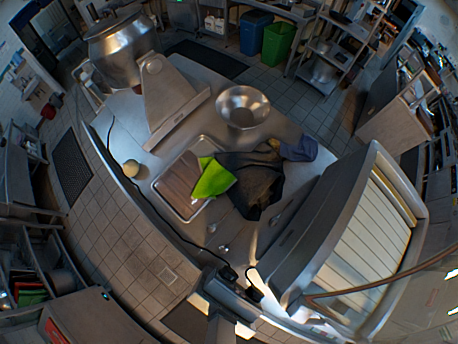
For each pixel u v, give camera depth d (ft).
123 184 1.828
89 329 1.608
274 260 1.317
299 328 1.411
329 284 0.908
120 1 4.423
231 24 7.444
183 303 3.792
